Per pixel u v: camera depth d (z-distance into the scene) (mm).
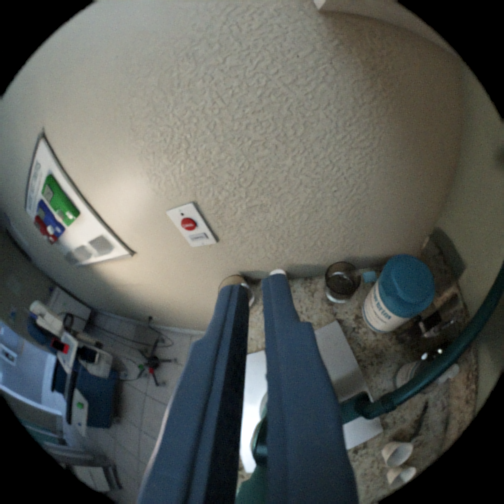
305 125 182
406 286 189
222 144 215
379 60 77
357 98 134
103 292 919
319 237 338
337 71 114
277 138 202
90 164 228
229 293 70
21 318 764
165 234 376
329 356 287
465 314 118
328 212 287
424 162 162
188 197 292
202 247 400
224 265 450
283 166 234
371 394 196
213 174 254
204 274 499
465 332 57
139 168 246
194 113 180
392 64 71
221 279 512
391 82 95
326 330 328
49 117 112
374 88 114
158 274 540
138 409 900
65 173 233
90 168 235
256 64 126
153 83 138
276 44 101
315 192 260
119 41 65
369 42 60
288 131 192
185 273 509
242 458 167
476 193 91
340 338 304
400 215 259
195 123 191
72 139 175
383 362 231
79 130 166
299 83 139
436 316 155
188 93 157
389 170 199
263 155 224
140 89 141
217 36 94
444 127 95
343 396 216
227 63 126
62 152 190
